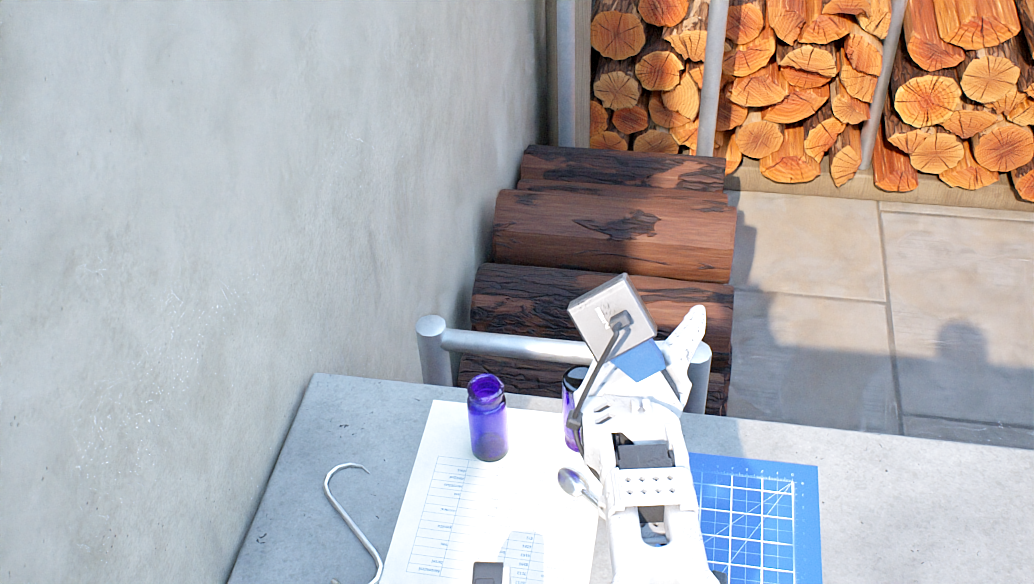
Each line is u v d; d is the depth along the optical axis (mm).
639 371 705
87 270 658
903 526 899
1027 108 2248
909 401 2084
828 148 2417
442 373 1200
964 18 2158
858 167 2489
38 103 593
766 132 2417
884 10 2167
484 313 1685
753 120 2407
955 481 928
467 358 1671
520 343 1155
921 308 2260
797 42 2243
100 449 695
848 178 2422
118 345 705
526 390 1641
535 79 2356
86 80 637
